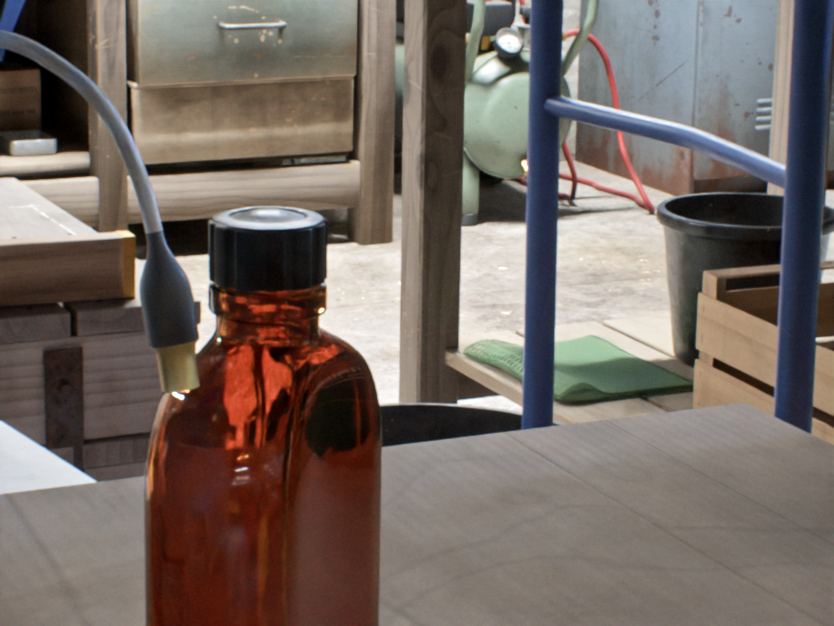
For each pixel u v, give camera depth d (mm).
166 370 568
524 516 1029
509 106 4294
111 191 3973
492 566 966
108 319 1880
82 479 1302
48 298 1881
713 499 1057
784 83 3089
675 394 2741
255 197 4101
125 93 3944
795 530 1018
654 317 3104
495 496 1056
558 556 980
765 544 999
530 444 1134
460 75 2847
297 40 4038
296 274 603
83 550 976
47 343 1865
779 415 1491
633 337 3010
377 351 3485
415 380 2924
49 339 1862
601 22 4920
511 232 4339
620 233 4348
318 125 4115
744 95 4642
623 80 4857
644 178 4813
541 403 1815
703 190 4711
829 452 1130
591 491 1065
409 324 2926
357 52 4138
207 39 3966
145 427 1918
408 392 2947
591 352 2894
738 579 957
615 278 3985
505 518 1026
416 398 2928
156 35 3926
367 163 4168
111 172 3965
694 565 972
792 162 1450
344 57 4083
